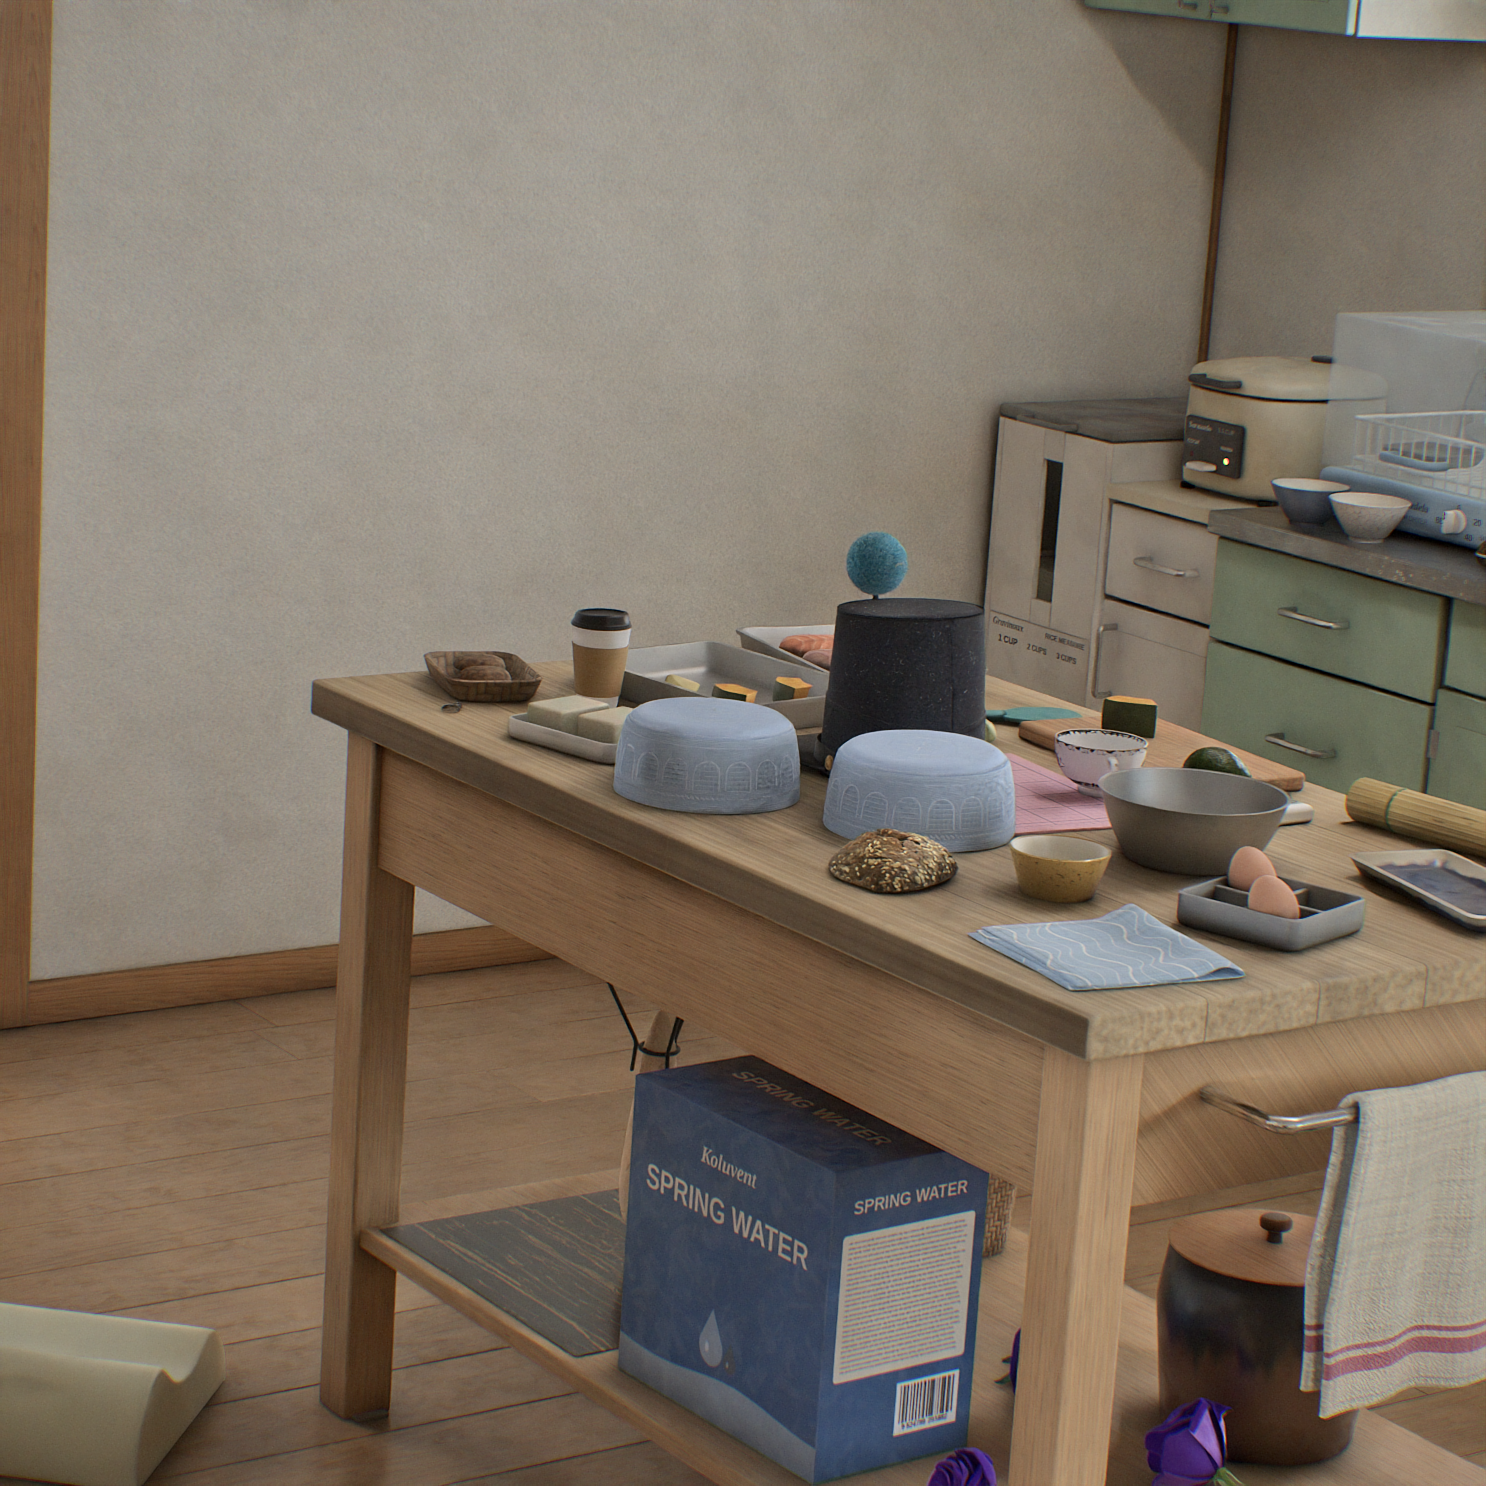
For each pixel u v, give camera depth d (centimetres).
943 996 335.8
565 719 401.0
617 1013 600.0
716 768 377.3
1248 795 376.9
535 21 587.0
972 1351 383.8
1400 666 566.7
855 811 371.0
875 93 626.7
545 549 609.4
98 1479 417.3
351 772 426.7
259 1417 439.2
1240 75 667.0
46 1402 418.6
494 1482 426.0
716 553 628.8
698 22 604.0
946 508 654.5
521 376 599.7
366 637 594.0
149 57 551.7
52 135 545.8
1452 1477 386.8
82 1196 505.5
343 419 583.2
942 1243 378.0
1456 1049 352.3
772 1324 377.6
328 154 571.7
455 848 411.3
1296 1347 381.8
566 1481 427.5
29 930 570.5
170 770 579.5
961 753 374.1
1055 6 644.0
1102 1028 320.3
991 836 371.2
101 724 571.0
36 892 571.0
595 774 391.1
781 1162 374.1
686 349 616.5
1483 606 552.0
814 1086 392.7
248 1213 503.2
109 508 563.9
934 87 633.3
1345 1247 332.1
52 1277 476.9
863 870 354.9
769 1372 378.7
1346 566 571.4
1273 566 587.5
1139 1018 322.5
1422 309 635.3
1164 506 618.1
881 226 633.3
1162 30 658.4
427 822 415.8
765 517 632.9
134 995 583.6
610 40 595.4
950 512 655.2
